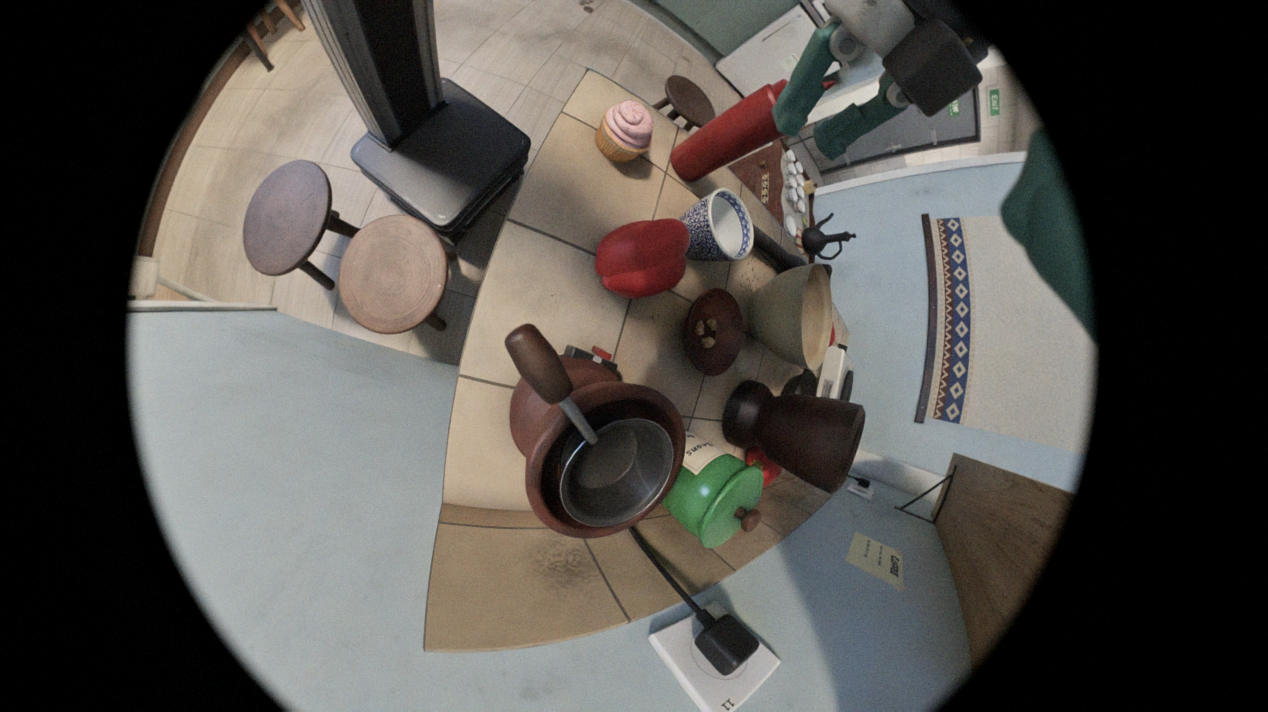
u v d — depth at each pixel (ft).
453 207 1.728
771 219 1.258
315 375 0.918
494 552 0.533
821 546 0.791
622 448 0.534
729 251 0.902
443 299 2.453
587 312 0.802
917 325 1.995
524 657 0.273
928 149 2.905
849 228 3.070
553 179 0.689
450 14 1.438
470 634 0.273
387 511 0.496
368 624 0.182
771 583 0.585
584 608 0.435
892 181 2.231
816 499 1.318
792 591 0.530
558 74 2.508
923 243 1.888
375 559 0.333
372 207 1.867
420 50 0.748
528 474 0.369
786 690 0.183
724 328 1.061
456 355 2.595
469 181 1.745
